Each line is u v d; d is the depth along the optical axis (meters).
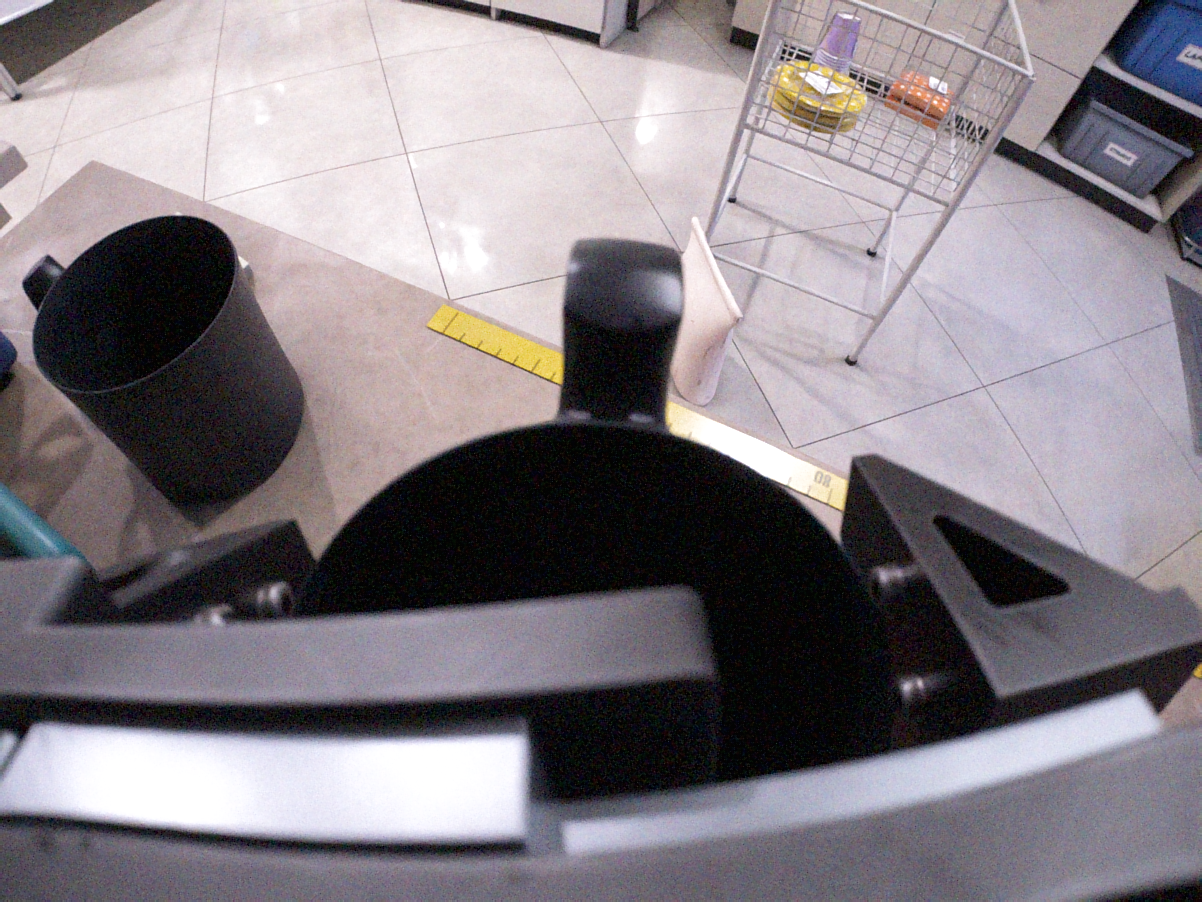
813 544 0.084
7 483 0.250
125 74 1.940
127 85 1.901
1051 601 0.065
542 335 1.446
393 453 0.278
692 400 1.380
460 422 0.289
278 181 1.649
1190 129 1.828
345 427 0.283
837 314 1.562
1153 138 1.711
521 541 0.163
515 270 1.538
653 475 0.162
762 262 1.627
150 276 0.238
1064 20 1.565
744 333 1.501
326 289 0.321
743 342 1.487
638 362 0.079
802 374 1.457
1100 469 1.409
